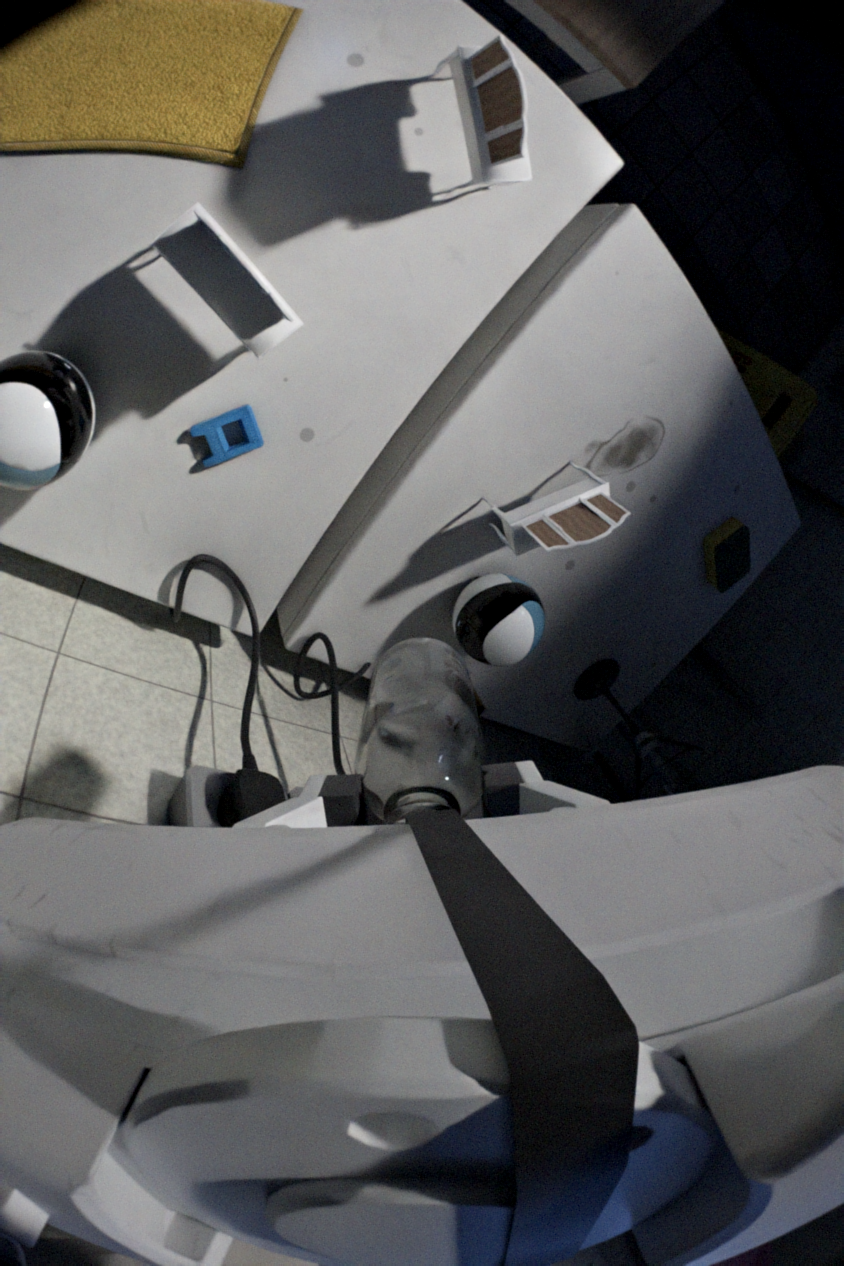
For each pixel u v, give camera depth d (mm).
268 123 202
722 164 849
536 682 678
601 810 86
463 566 511
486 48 146
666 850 70
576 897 63
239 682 499
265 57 162
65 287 231
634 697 799
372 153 238
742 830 70
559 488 484
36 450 233
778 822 70
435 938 58
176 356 297
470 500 462
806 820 68
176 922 60
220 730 431
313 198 251
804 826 67
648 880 63
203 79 161
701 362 426
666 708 1597
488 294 336
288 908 65
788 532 662
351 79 192
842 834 62
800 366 1419
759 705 1348
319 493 410
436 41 178
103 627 419
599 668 699
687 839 71
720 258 1075
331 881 71
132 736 359
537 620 480
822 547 1288
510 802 122
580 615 619
